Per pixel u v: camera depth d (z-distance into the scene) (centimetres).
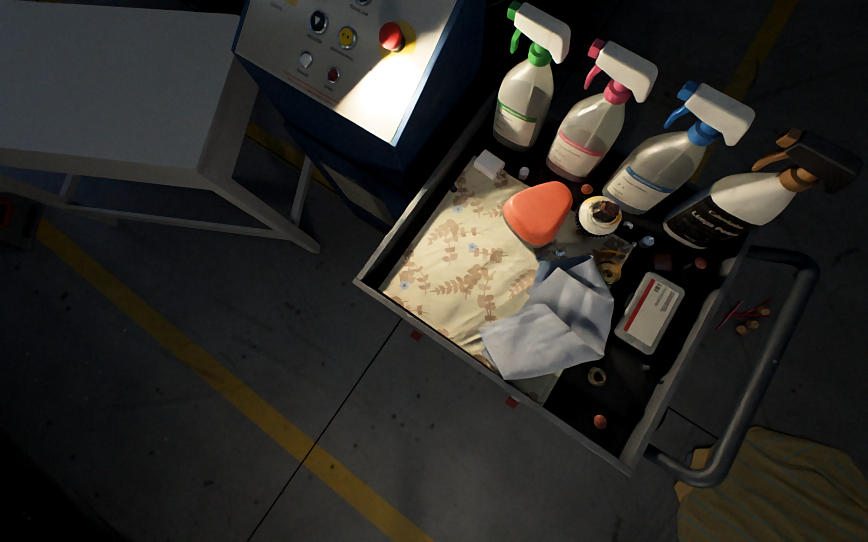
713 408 132.6
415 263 66.3
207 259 160.0
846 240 144.5
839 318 137.5
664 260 62.1
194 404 144.8
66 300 159.4
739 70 166.5
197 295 156.1
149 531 134.4
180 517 134.9
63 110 87.9
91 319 156.5
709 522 123.2
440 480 132.4
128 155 83.4
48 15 96.0
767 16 172.8
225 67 88.0
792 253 57.0
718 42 170.9
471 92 78.9
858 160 39.0
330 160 93.8
